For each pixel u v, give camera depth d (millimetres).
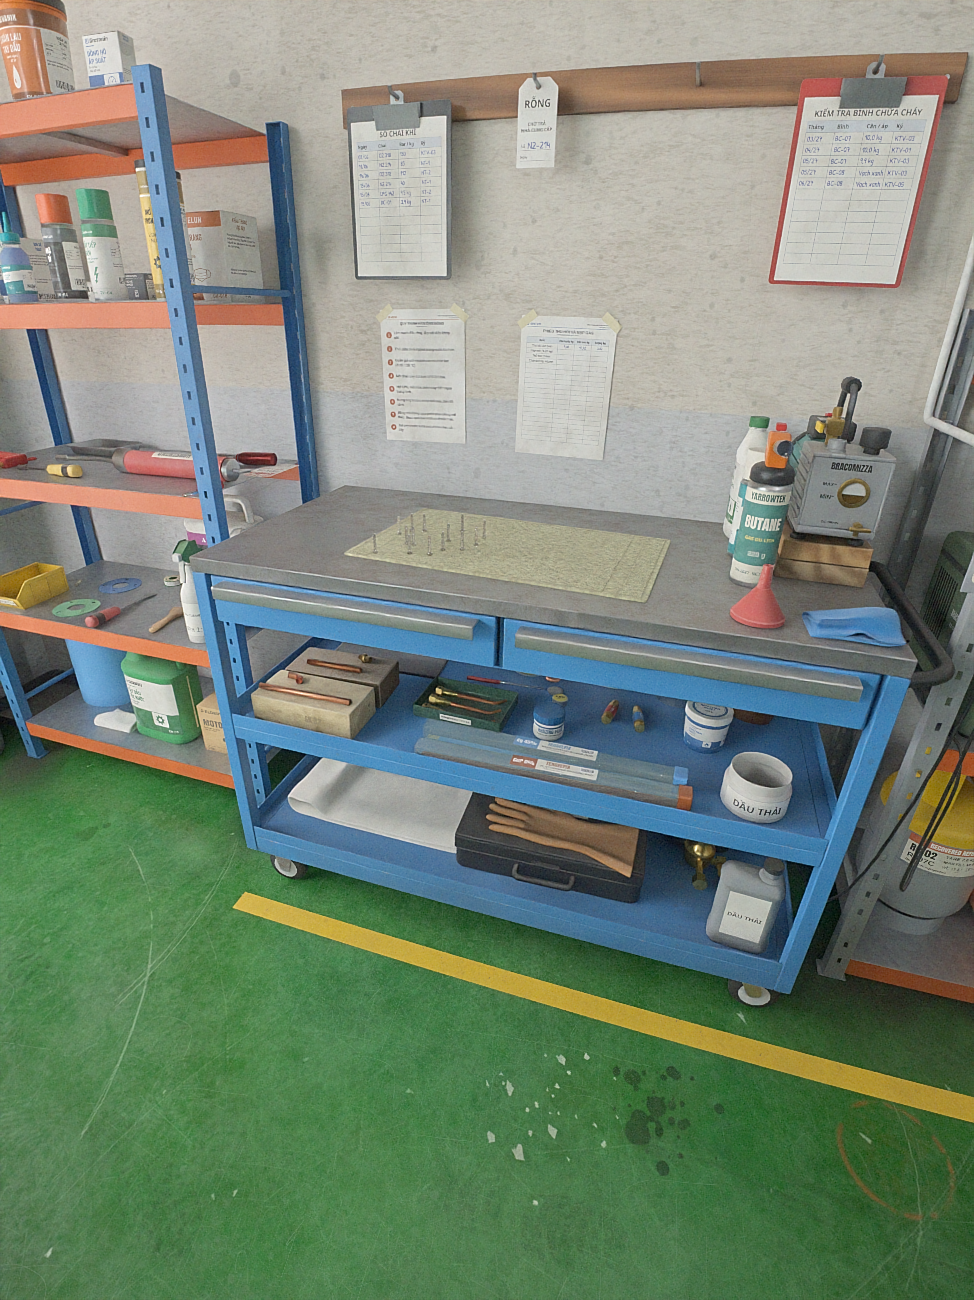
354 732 1311
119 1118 1094
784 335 1273
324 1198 1001
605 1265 930
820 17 1048
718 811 1137
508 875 1386
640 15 1121
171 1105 1118
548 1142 1082
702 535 1354
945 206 1108
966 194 1091
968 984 1274
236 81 1369
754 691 965
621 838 1363
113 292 1284
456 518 1414
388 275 1401
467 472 1602
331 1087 1156
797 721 1398
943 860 1264
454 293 1429
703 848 1383
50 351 1824
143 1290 887
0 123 1139
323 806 1545
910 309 1190
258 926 1466
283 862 1550
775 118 1128
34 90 1179
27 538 2184
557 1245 952
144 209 1173
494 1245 951
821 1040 1244
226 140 1401
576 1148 1074
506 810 1420
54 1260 911
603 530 1370
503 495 1600
